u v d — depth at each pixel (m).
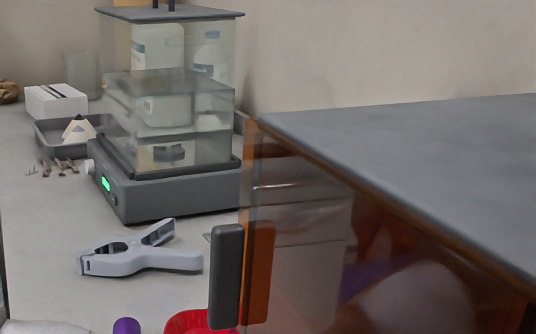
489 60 0.689
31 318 0.660
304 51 1.090
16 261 0.789
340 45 0.976
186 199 0.888
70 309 0.676
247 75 1.347
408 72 0.825
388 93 0.873
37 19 1.739
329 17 0.997
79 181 1.078
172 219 0.827
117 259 0.727
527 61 0.640
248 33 1.313
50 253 0.809
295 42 1.117
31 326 0.349
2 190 1.042
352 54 0.947
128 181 0.856
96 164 1.011
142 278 0.740
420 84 0.805
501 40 0.669
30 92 1.521
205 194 0.894
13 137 1.365
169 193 0.873
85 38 1.802
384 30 0.863
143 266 0.746
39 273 0.757
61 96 1.551
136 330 0.590
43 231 0.877
